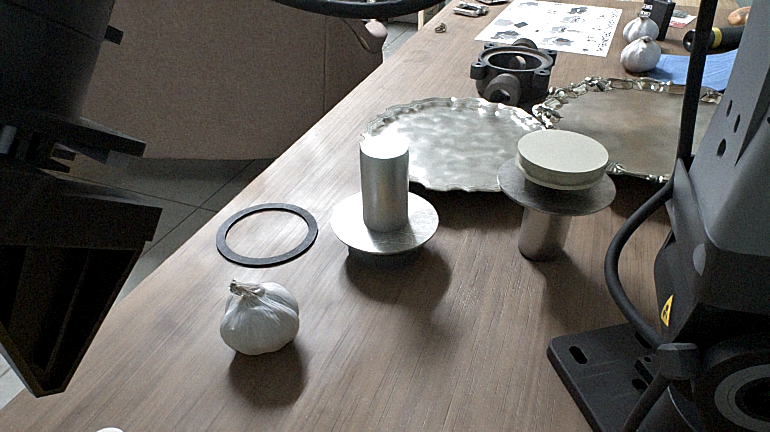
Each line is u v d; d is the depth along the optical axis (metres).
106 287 0.200
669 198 0.214
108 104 1.619
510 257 0.408
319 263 0.403
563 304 0.367
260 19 1.409
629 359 0.315
